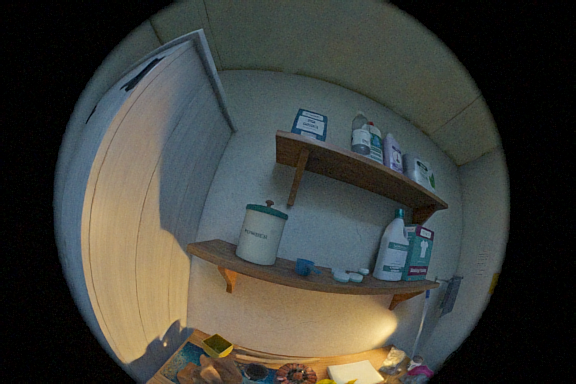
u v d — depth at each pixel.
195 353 0.268
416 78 0.311
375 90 0.556
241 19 0.265
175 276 0.363
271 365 0.328
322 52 0.444
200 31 0.112
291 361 0.353
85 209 0.067
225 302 0.451
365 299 0.461
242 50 0.491
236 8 0.182
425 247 0.384
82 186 0.065
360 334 0.428
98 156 0.080
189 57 0.160
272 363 0.341
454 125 0.354
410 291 0.280
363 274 0.436
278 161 0.522
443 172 0.583
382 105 0.632
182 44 0.118
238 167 0.534
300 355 0.410
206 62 0.209
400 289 0.282
